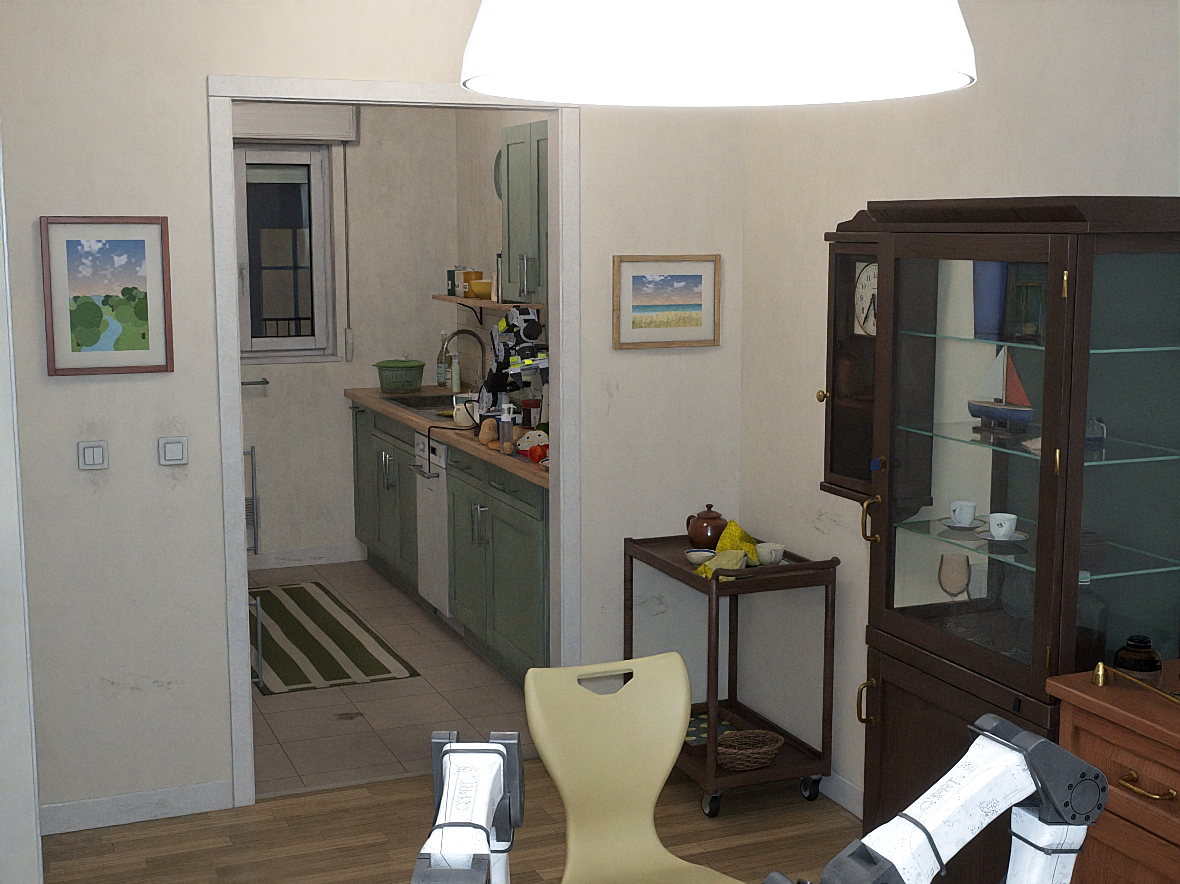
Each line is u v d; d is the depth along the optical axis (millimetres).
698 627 5048
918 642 3401
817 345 4518
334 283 7614
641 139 4733
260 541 7616
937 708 3359
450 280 7349
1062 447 2921
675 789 4651
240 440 4363
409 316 7759
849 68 1151
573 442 4769
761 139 4766
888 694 3536
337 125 7355
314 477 7680
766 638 4918
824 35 866
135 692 4354
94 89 4095
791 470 4705
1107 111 3319
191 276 4259
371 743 5064
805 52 863
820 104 4427
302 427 7621
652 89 1196
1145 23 3198
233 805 4511
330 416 7669
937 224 3275
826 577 4399
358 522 7724
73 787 4322
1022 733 1525
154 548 4320
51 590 4226
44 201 4084
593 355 4768
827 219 4426
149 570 4323
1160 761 2614
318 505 7707
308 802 4547
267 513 7611
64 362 4147
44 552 4205
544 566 5217
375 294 7675
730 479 5019
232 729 4467
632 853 3040
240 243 7433
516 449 5594
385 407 6905
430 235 7745
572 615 4848
